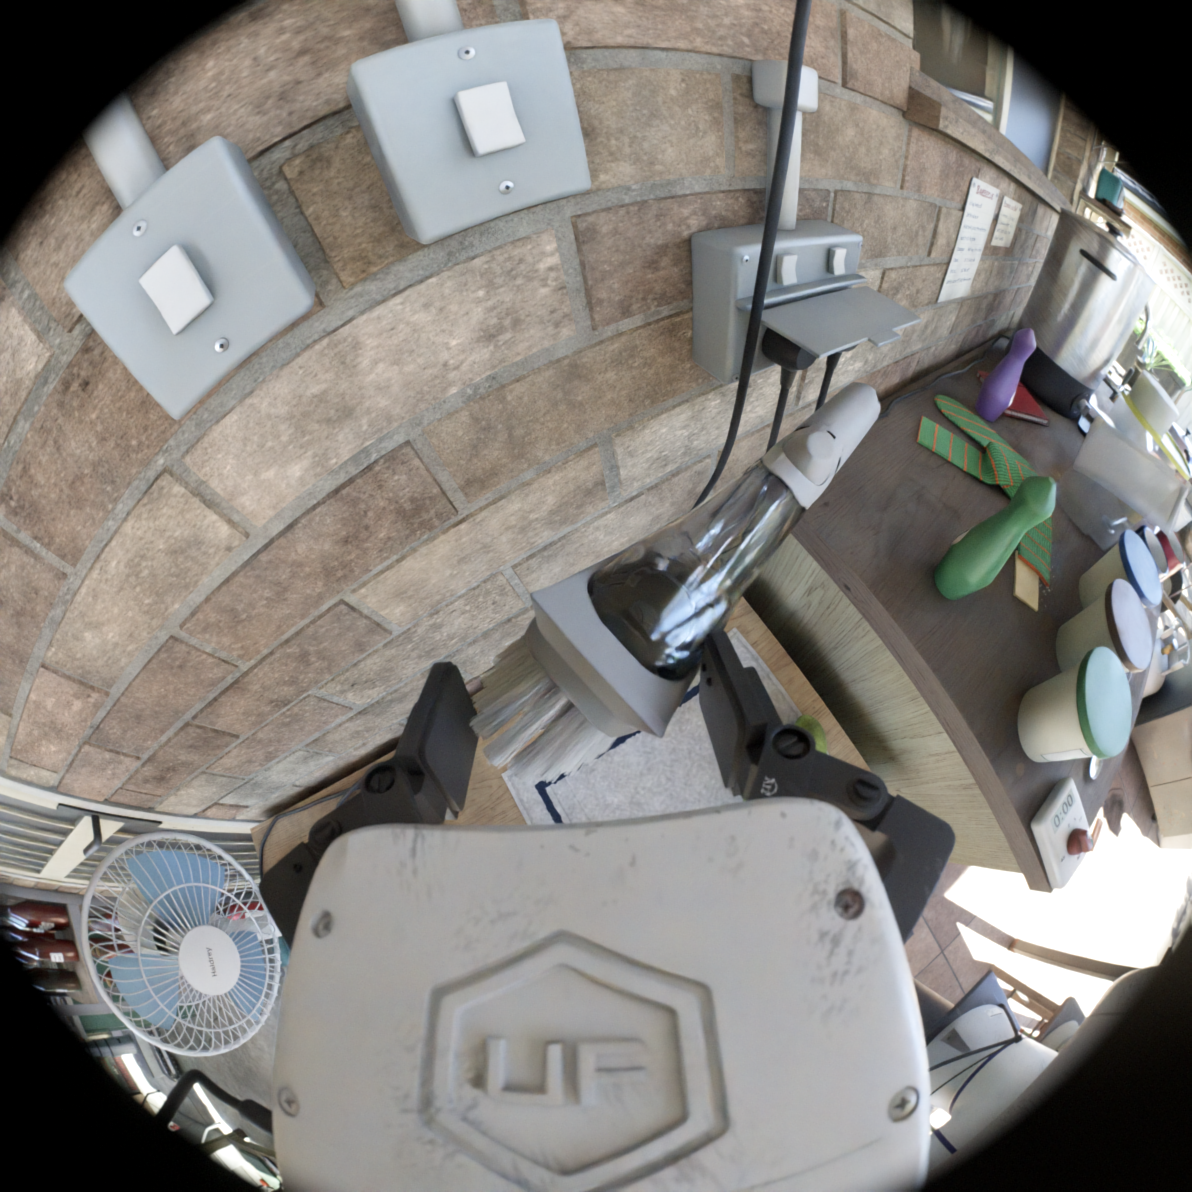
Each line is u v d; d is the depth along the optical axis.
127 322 0.055
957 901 0.708
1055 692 0.207
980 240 0.260
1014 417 0.416
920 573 0.345
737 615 0.516
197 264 0.062
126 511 0.125
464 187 0.095
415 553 0.291
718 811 0.059
